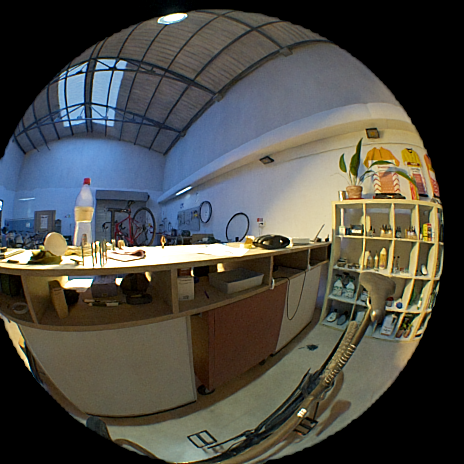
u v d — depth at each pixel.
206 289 0.773
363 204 1.121
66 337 0.324
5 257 0.188
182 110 4.660
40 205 4.375
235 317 0.743
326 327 1.402
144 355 0.507
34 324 0.204
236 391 0.769
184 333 0.614
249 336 0.824
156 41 1.454
